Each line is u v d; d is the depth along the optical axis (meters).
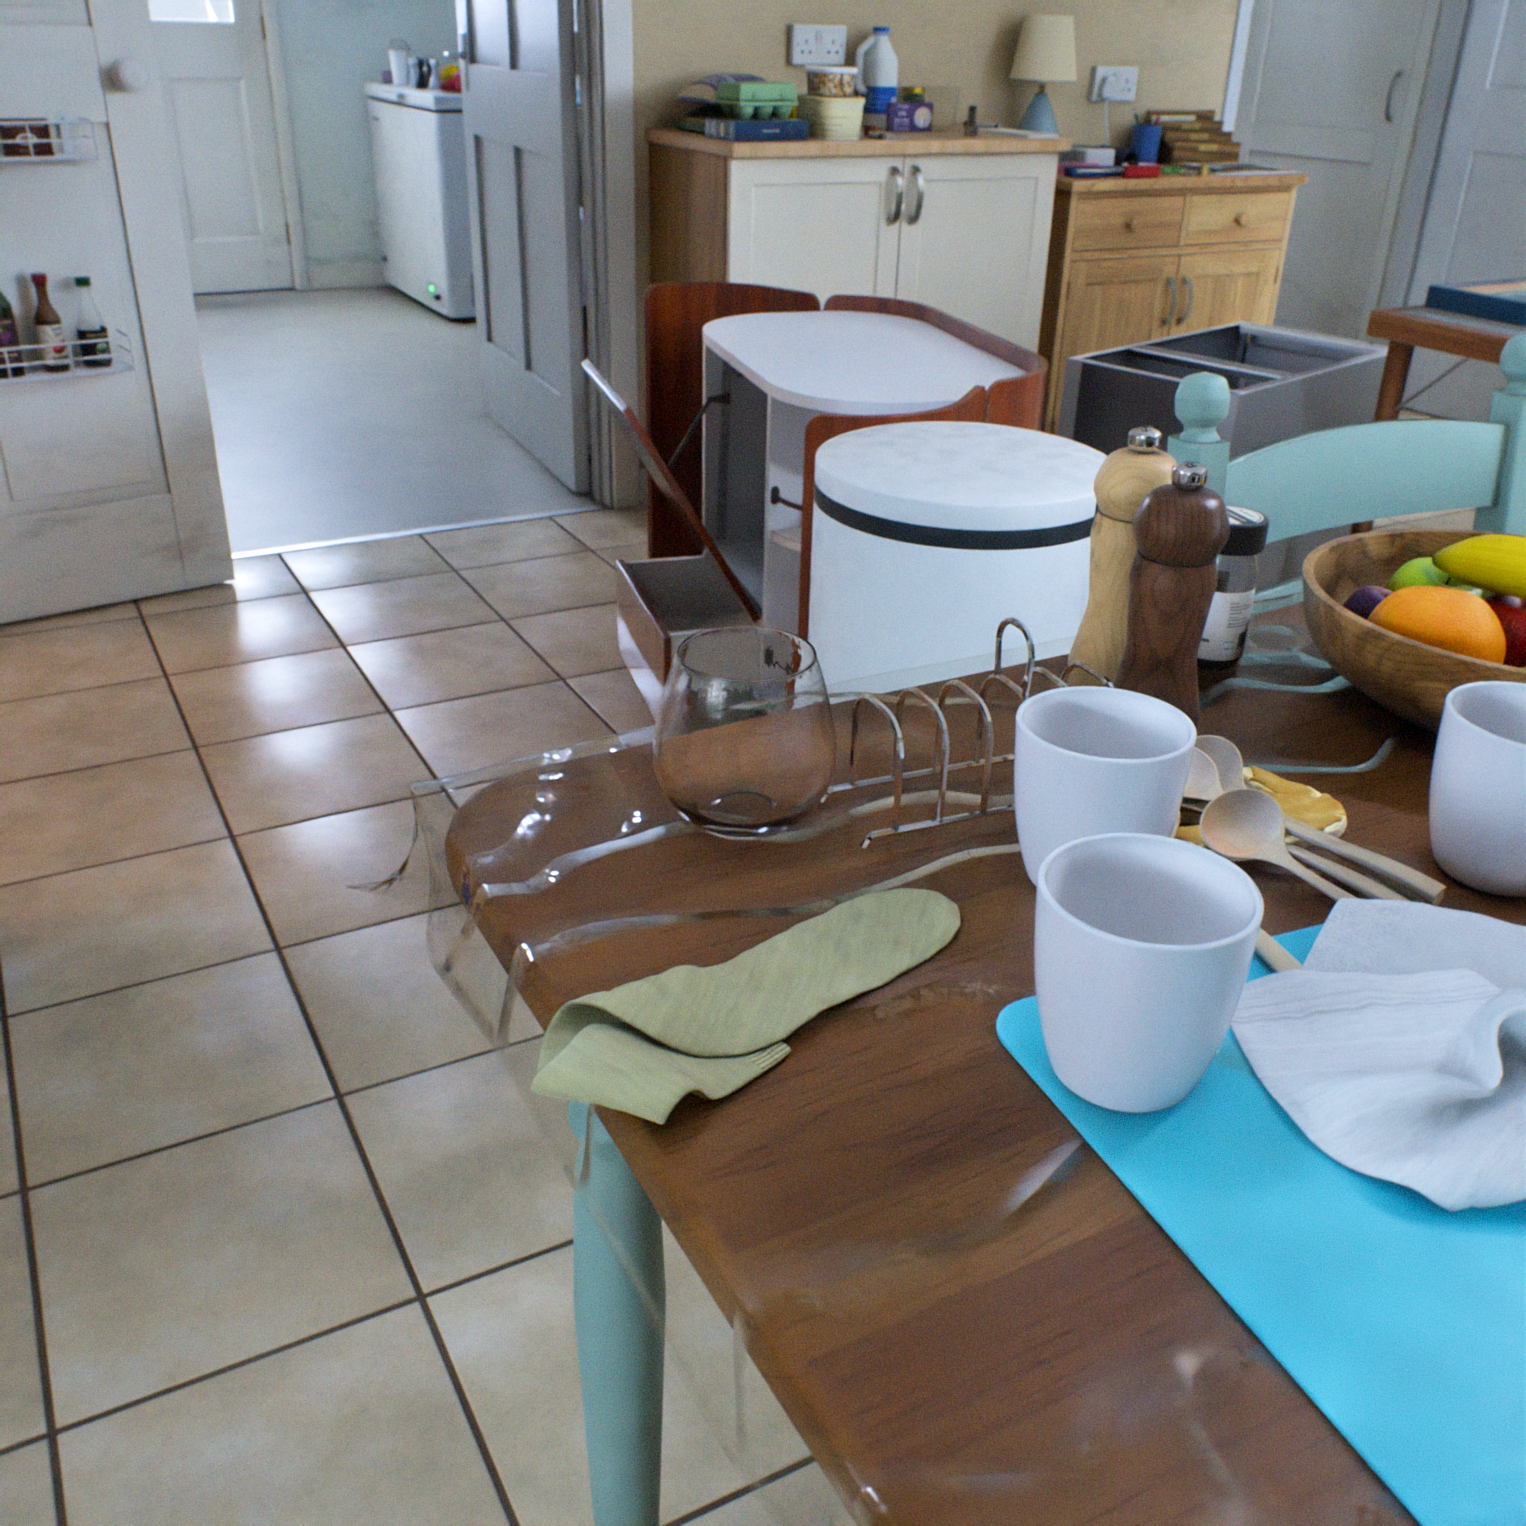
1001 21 3.670
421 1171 1.573
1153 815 0.663
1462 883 0.725
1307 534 3.136
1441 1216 0.519
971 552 1.520
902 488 1.527
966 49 3.655
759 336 2.545
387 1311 1.405
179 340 2.894
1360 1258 0.500
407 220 6.013
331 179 6.313
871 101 3.479
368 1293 1.422
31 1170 1.560
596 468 3.699
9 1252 1.457
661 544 3.073
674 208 3.311
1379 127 4.891
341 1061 1.734
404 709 2.613
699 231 3.225
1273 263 3.942
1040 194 3.442
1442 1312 0.480
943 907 0.691
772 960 0.647
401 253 6.190
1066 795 0.661
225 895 2.050
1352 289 5.113
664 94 3.335
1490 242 4.531
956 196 3.341
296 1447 1.268
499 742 2.501
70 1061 1.721
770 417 2.241
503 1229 1.501
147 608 3.013
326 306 6.100
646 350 2.874
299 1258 1.459
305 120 6.169
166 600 3.056
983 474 1.558
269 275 6.355
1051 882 0.571
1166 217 3.701
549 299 3.744
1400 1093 0.554
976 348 2.499
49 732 2.492
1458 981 0.626
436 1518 1.211
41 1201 1.520
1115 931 0.599
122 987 1.856
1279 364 3.363
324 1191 1.543
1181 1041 0.533
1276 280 3.966
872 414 2.132
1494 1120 0.543
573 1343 1.374
